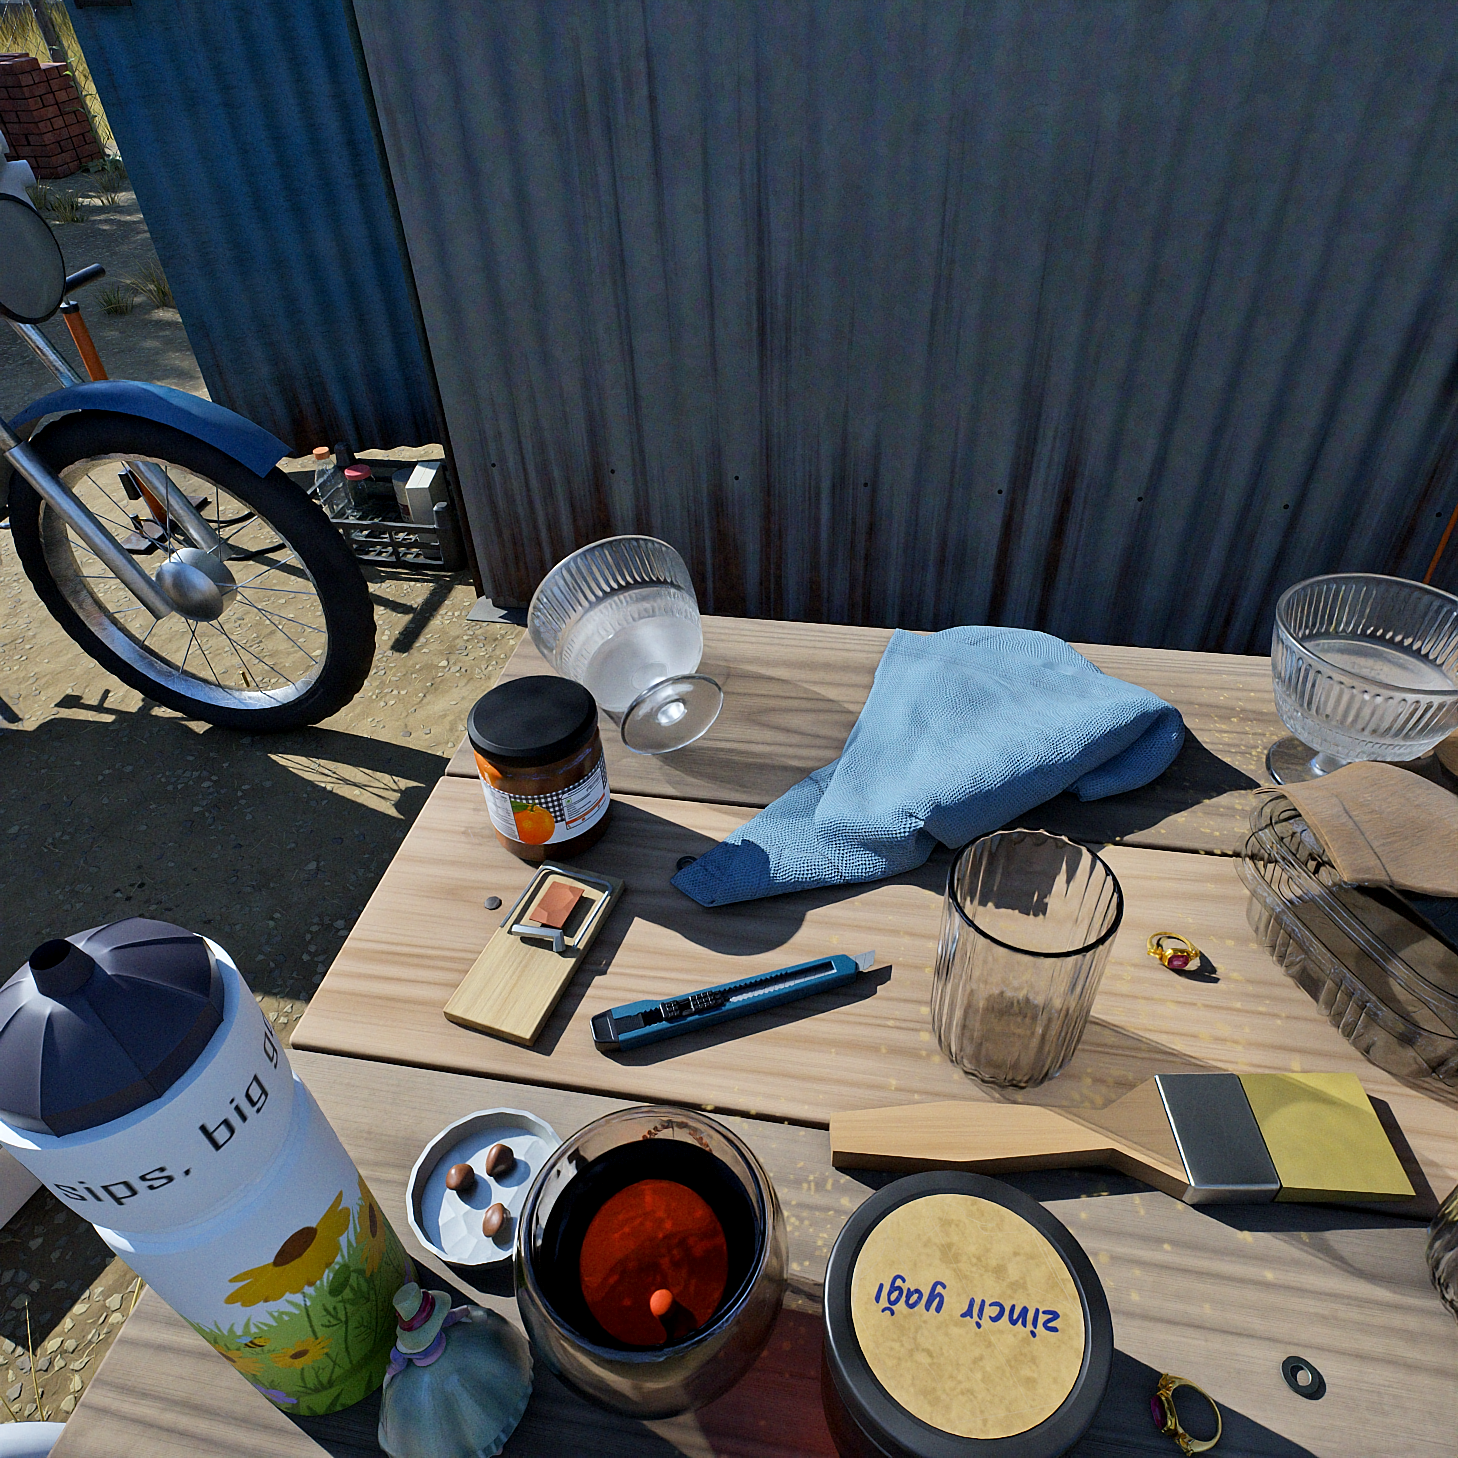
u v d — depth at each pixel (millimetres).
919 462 1778
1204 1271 389
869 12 1397
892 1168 419
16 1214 1224
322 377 2570
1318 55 1330
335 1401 358
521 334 1768
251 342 2488
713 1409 360
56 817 1738
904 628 2002
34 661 2086
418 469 2285
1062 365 1630
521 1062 466
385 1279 353
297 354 2514
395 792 1755
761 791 594
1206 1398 356
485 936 521
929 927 516
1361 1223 400
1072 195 1490
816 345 1688
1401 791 488
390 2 1492
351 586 1624
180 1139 251
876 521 1873
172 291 2389
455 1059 469
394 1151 436
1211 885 530
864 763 598
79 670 2057
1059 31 1361
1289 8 1315
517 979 492
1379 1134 416
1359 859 444
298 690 1793
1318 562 1764
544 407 1857
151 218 2295
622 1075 459
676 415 1820
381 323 2496
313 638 2113
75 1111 234
